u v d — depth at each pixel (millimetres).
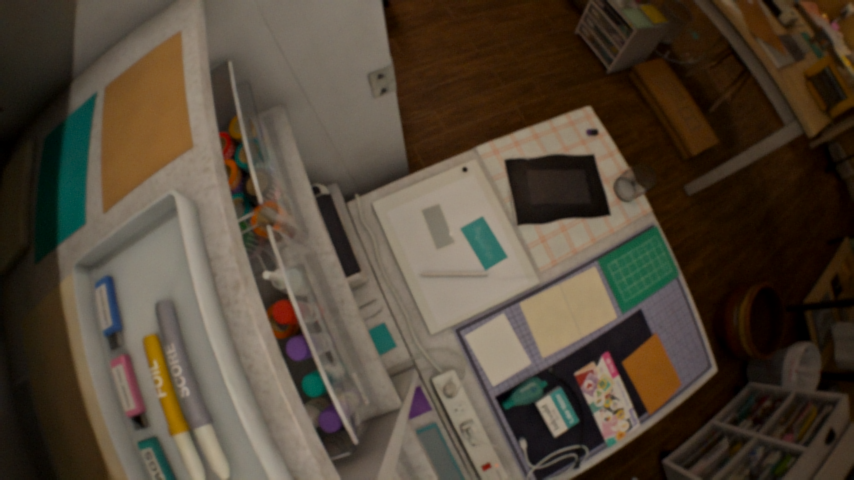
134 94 204
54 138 199
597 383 707
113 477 142
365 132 663
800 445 733
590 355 721
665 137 1694
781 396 1064
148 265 173
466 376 716
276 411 161
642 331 731
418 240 764
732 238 1576
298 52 395
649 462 1333
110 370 156
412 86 1723
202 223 182
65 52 183
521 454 676
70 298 168
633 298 747
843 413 656
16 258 169
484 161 816
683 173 1649
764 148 1017
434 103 1701
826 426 657
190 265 154
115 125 198
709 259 1549
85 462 142
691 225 1586
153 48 215
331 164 718
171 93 202
